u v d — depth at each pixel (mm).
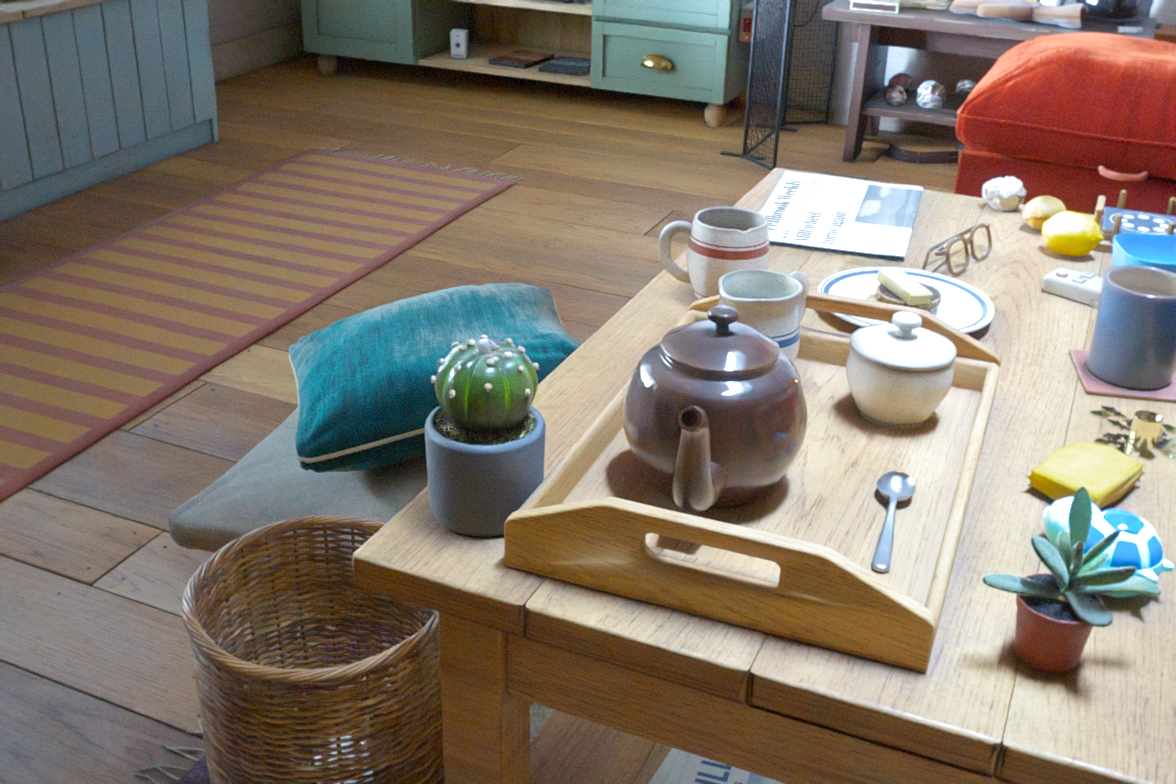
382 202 3037
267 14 4313
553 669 950
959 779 839
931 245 1534
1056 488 991
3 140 2812
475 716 994
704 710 905
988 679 804
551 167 3346
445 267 2678
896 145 3489
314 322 2404
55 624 1558
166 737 1385
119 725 1400
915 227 1592
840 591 805
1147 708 781
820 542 927
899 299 1308
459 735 1011
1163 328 1143
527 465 921
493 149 3486
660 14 3636
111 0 3020
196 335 2323
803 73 3942
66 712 1416
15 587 1624
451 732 1014
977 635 845
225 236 2798
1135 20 3178
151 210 2964
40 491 1838
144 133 3219
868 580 796
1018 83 2511
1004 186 1638
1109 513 880
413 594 903
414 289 2566
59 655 1505
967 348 1152
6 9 2755
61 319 2374
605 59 3770
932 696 788
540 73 3903
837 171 3383
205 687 1132
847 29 3707
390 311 1709
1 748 1361
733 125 3782
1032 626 798
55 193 3004
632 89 3766
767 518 955
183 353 2253
